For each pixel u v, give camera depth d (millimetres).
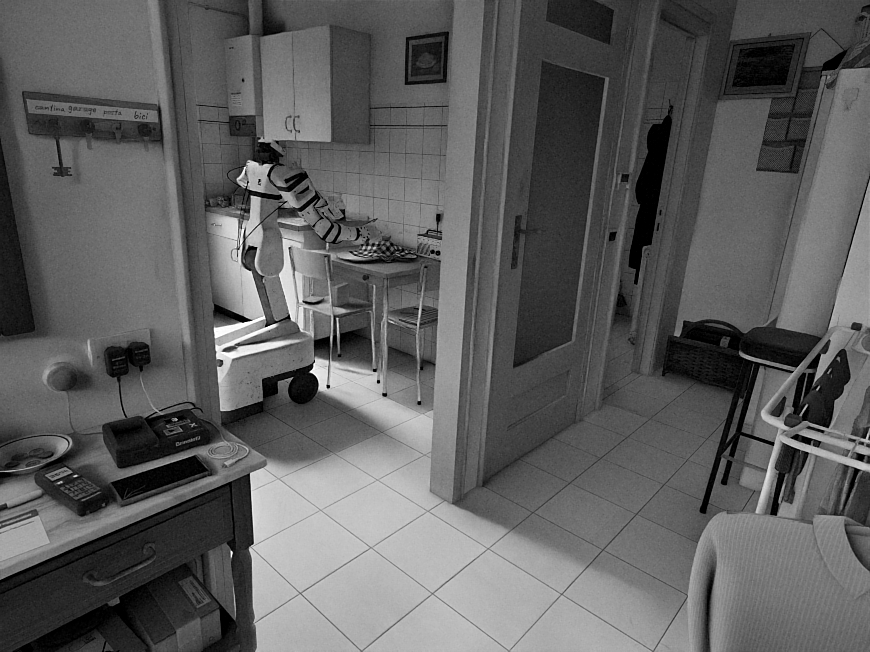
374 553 1968
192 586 1210
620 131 2586
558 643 1641
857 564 818
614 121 2538
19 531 845
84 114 1014
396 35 3444
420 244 3439
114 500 925
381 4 3480
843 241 2081
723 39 3327
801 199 2728
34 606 837
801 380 1979
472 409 2231
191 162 1175
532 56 1970
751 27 3318
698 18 2955
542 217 2304
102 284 1113
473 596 1798
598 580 1892
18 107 954
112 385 1173
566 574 1912
